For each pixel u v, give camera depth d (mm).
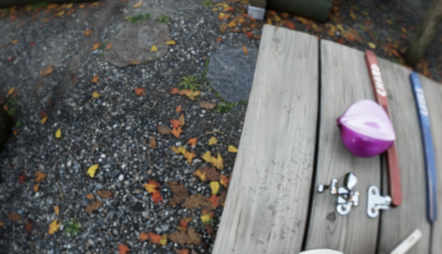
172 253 1079
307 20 1642
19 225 1135
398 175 309
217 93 1396
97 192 1202
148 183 1210
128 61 1516
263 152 346
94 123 1355
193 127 1323
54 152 1299
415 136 346
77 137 1324
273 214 312
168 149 1278
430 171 307
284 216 310
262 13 1599
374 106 304
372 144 285
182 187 1188
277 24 1621
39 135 1344
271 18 1655
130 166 1248
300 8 1579
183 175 1224
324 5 1491
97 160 1271
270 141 352
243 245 298
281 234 301
